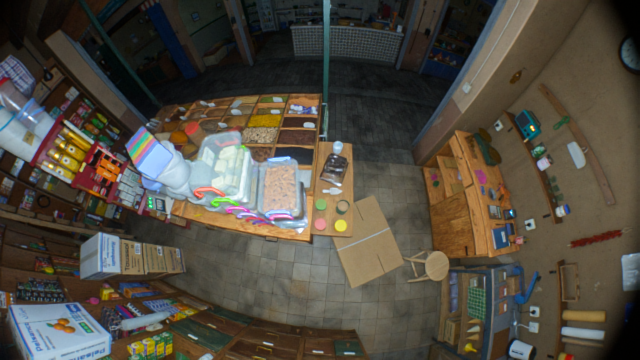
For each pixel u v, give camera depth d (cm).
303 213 79.6
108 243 77.0
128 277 94.1
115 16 167.3
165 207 107.1
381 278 150.7
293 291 151.7
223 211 107.9
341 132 246.0
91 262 59.3
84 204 119.3
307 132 135.3
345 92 293.6
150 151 44.1
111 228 154.3
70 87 83.5
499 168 105.2
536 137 61.4
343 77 319.8
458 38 315.7
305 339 105.8
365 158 221.7
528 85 59.7
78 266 69.4
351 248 160.4
